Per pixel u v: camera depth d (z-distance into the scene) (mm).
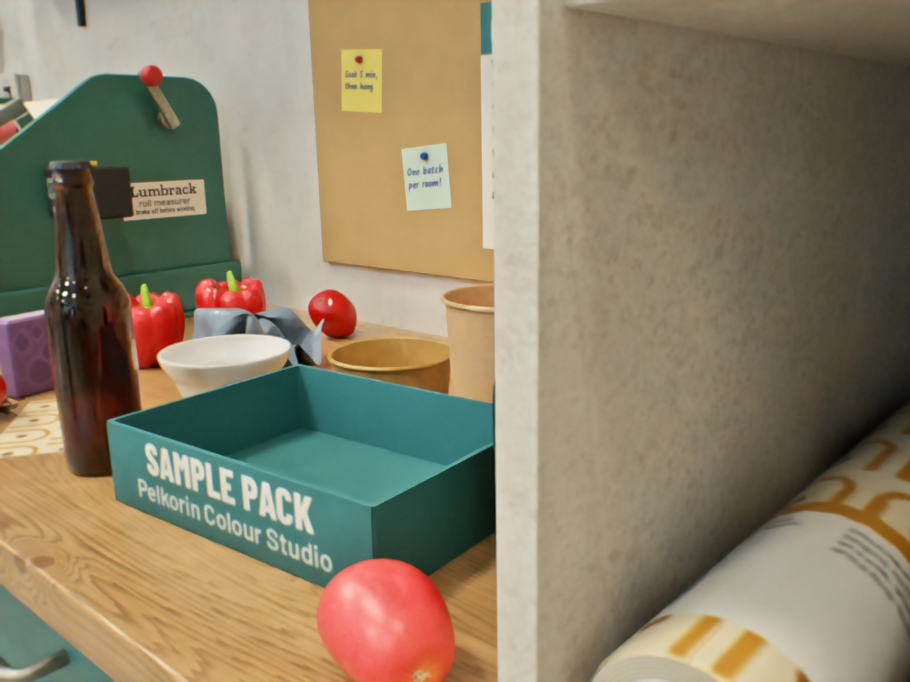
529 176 254
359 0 1047
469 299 708
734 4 250
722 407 378
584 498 299
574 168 265
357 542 447
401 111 1035
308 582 480
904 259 570
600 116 272
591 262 280
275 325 943
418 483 465
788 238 408
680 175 318
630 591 336
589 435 295
